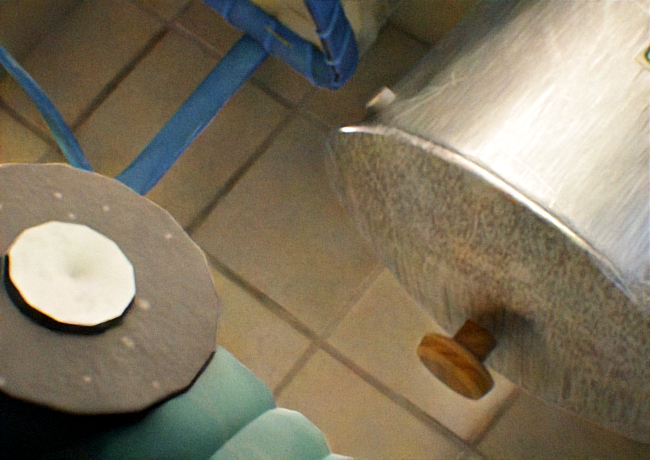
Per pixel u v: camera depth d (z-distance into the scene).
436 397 0.848
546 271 0.512
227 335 0.880
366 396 0.854
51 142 0.950
